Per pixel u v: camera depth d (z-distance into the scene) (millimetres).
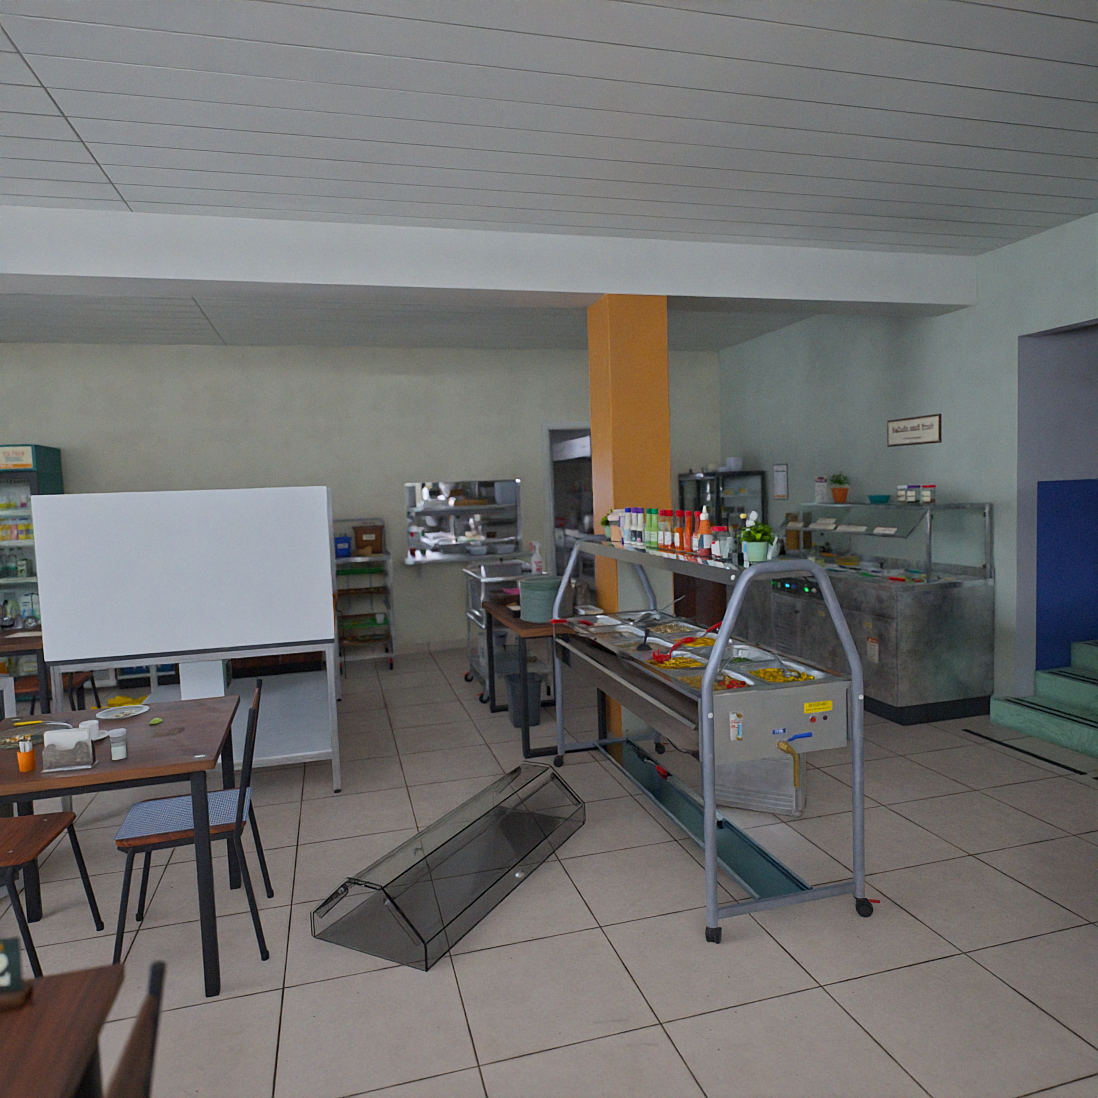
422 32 2288
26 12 2130
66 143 2910
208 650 3829
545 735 4855
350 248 3893
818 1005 2287
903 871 3040
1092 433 4824
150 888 3117
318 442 7140
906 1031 2168
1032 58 2555
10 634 4759
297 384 7061
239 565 3836
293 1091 2029
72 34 2236
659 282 4338
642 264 4306
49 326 5904
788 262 4543
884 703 4938
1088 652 4765
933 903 2807
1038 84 2727
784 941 2609
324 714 4663
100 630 3697
